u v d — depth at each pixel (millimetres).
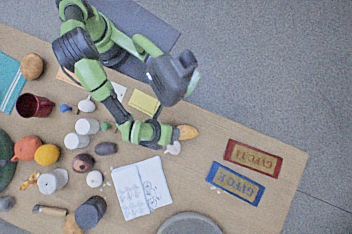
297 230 1430
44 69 701
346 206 1426
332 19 1472
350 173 1432
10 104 696
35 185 685
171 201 663
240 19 1492
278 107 1463
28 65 636
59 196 684
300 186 1440
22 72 648
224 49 1488
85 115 691
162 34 768
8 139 681
